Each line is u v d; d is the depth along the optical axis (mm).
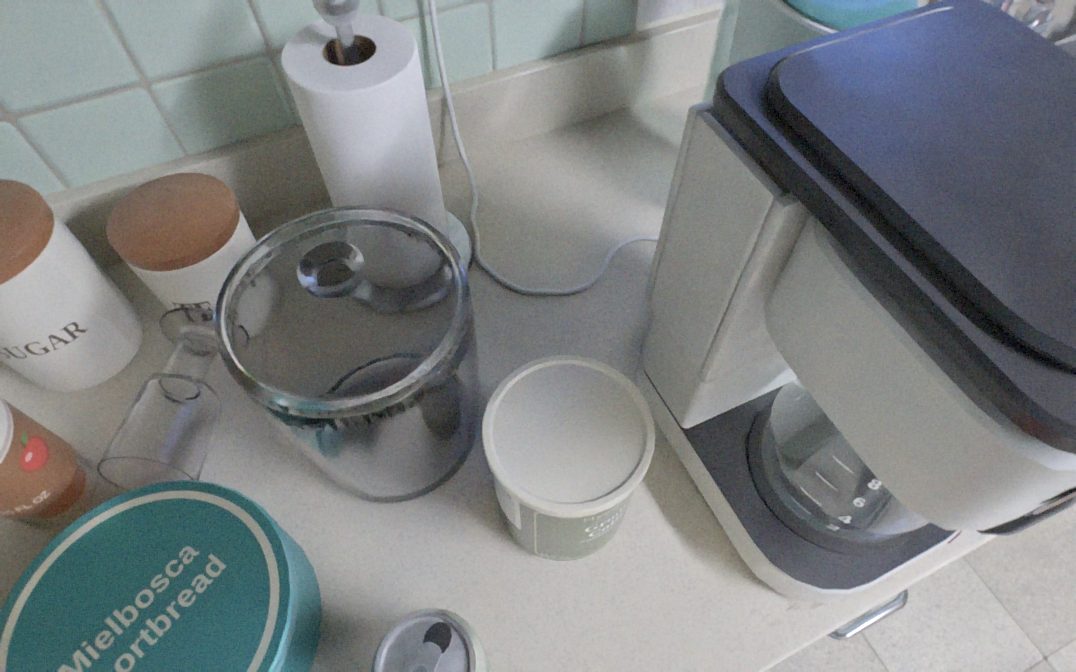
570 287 660
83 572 431
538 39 700
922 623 1341
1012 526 424
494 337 626
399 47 482
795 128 303
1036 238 261
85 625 413
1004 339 244
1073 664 1303
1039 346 237
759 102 318
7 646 406
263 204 690
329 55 491
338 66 469
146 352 612
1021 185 278
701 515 533
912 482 300
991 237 261
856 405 314
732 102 320
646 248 689
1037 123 300
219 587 427
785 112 307
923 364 266
